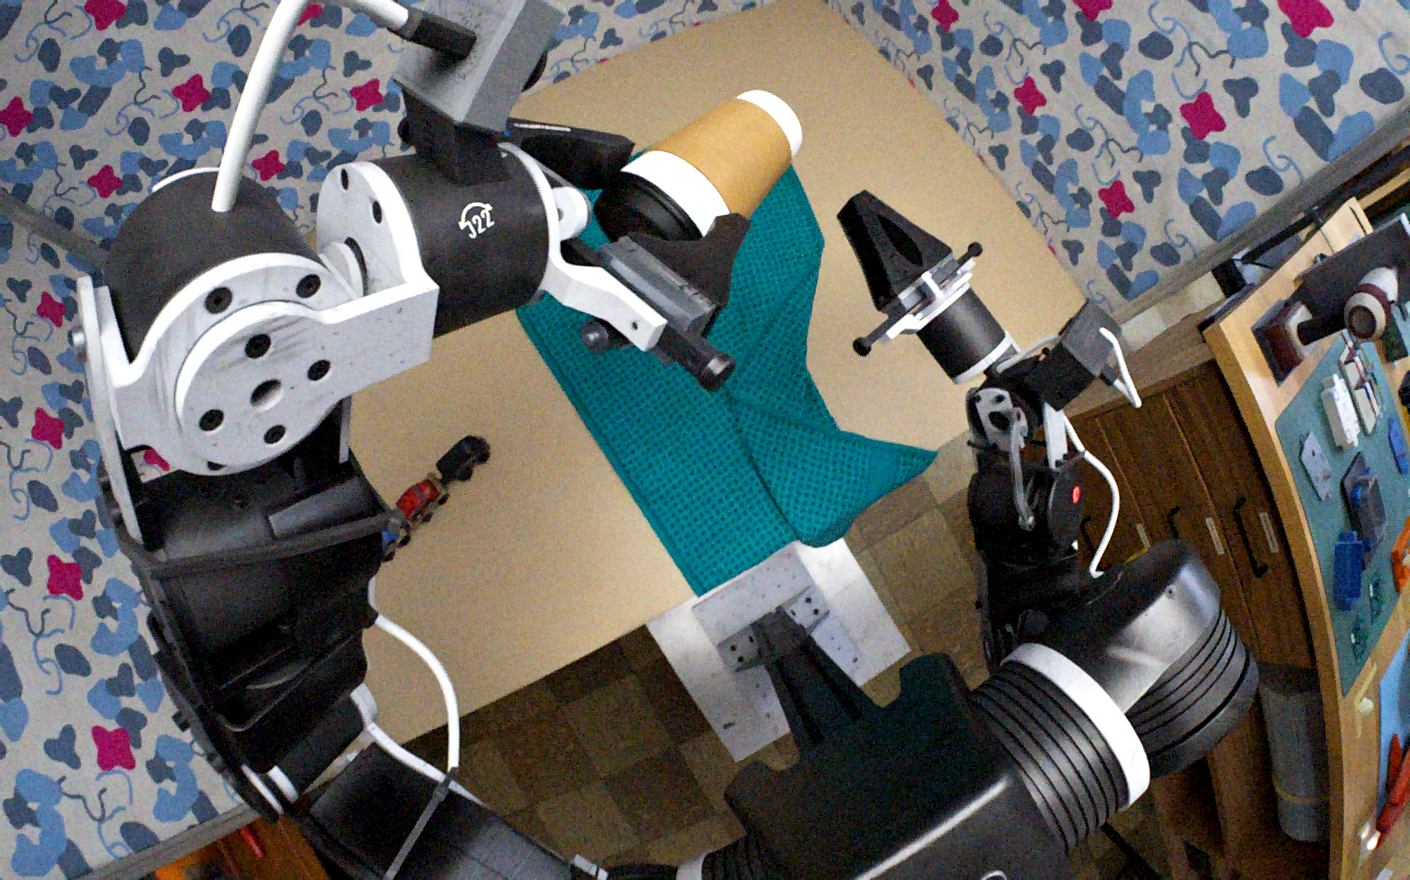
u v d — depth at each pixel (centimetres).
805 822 19.6
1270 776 79.2
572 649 59.0
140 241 7.0
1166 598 18.2
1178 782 110.3
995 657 40.4
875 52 73.5
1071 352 28.2
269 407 9.5
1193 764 111.0
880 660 88.0
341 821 18.0
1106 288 60.5
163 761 30.4
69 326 36.5
